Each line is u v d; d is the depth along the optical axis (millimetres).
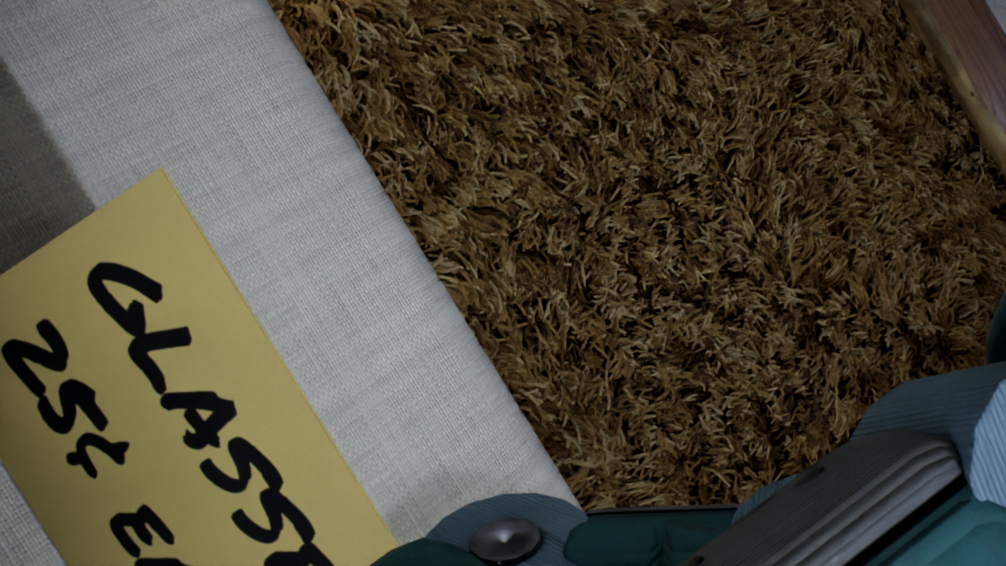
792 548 120
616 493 1588
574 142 1707
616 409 1620
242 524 427
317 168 532
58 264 426
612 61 1775
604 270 1668
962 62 2097
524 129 1662
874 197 1932
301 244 519
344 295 522
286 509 422
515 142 1655
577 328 1625
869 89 1983
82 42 499
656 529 158
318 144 535
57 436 437
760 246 1802
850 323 1852
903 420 133
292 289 512
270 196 519
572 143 1698
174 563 435
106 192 488
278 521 423
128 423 430
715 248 1761
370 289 528
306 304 514
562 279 1632
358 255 530
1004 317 139
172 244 415
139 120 501
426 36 1636
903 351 1875
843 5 2010
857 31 2010
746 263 1781
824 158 1907
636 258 1694
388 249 537
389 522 506
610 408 1618
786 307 1794
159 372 424
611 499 1583
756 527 125
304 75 548
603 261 1668
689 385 1683
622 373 1639
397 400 521
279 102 531
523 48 1710
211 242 502
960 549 121
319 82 1544
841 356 1816
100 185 487
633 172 1730
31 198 474
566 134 1696
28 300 431
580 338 1623
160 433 428
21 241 468
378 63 1589
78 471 438
